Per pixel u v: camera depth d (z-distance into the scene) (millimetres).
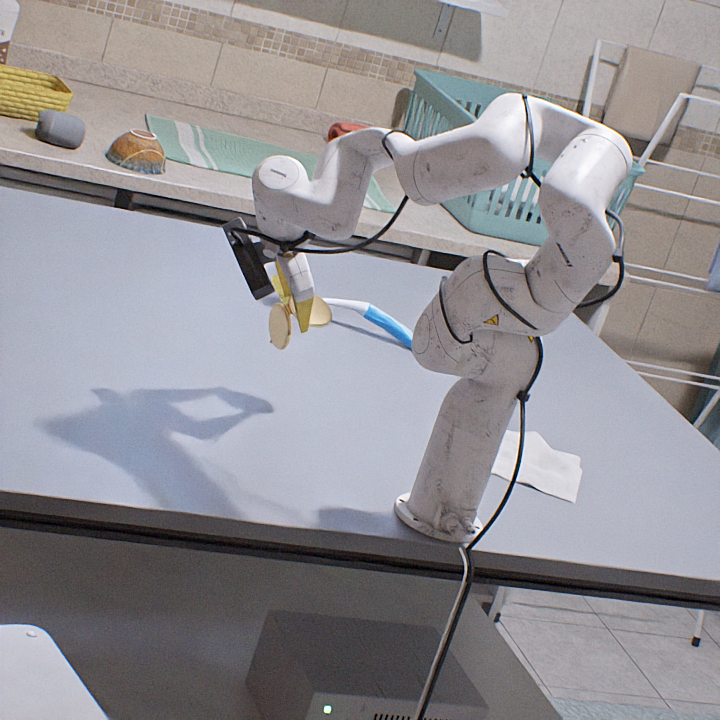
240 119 4468
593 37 4686
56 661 2120
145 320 3210
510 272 2588
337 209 2651
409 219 4111
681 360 5134
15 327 3013
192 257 3584
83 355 2991
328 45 4499
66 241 3456
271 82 4495
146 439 2772
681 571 2913
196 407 2935
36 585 3646
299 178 2680
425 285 3858
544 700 3829
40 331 3028
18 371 2859
